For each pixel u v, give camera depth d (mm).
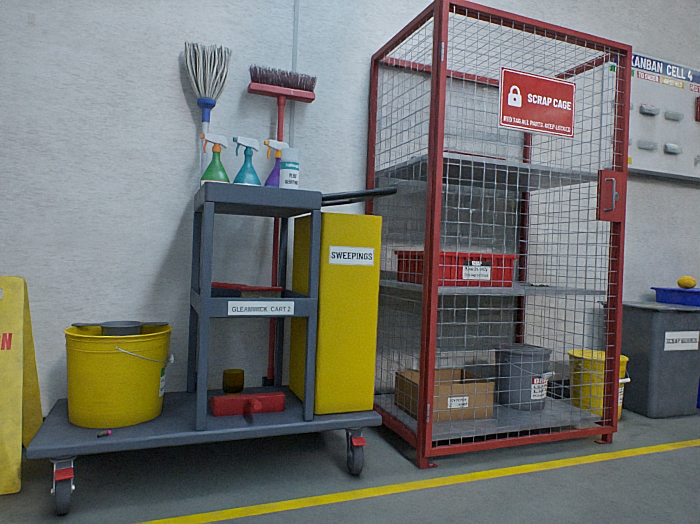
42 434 1360
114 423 1428
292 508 1386
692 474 1728
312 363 1558
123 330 1569
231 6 1981
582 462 1793
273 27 2045
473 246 2427
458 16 2376
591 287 2719
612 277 2006
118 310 1843
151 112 1876
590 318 2719
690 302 2590
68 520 1281
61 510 1271
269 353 1979
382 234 2060
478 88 2425
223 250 1982
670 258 2950
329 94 2139
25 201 1729
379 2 2221
